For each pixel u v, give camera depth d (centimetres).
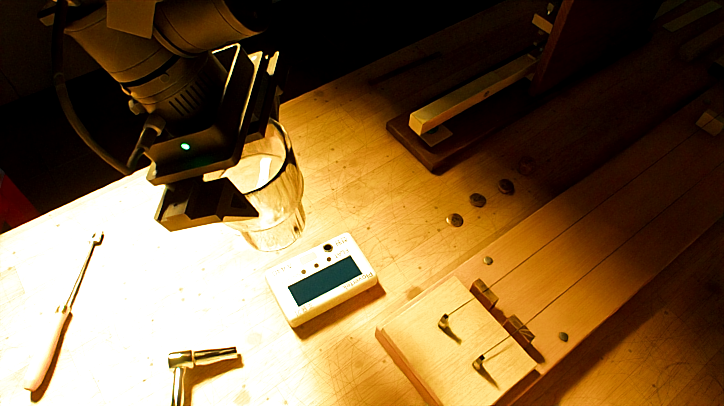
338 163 68.7
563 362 53.7
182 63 29.9
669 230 60.4
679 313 57.4
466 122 71.7
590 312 53.9
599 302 54.6
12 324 54.2
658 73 81.9
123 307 55.7
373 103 75.7
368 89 77.4
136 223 62.1
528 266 56.9
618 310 57.4
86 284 57.1
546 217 60.9
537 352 51.2
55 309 55.3
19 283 56.9
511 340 50.3
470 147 70.5
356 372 52.4
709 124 69.4
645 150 67.8
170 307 55.9
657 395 52.0
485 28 87.4
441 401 46.7
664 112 76.6
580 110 76.2
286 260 59.7
